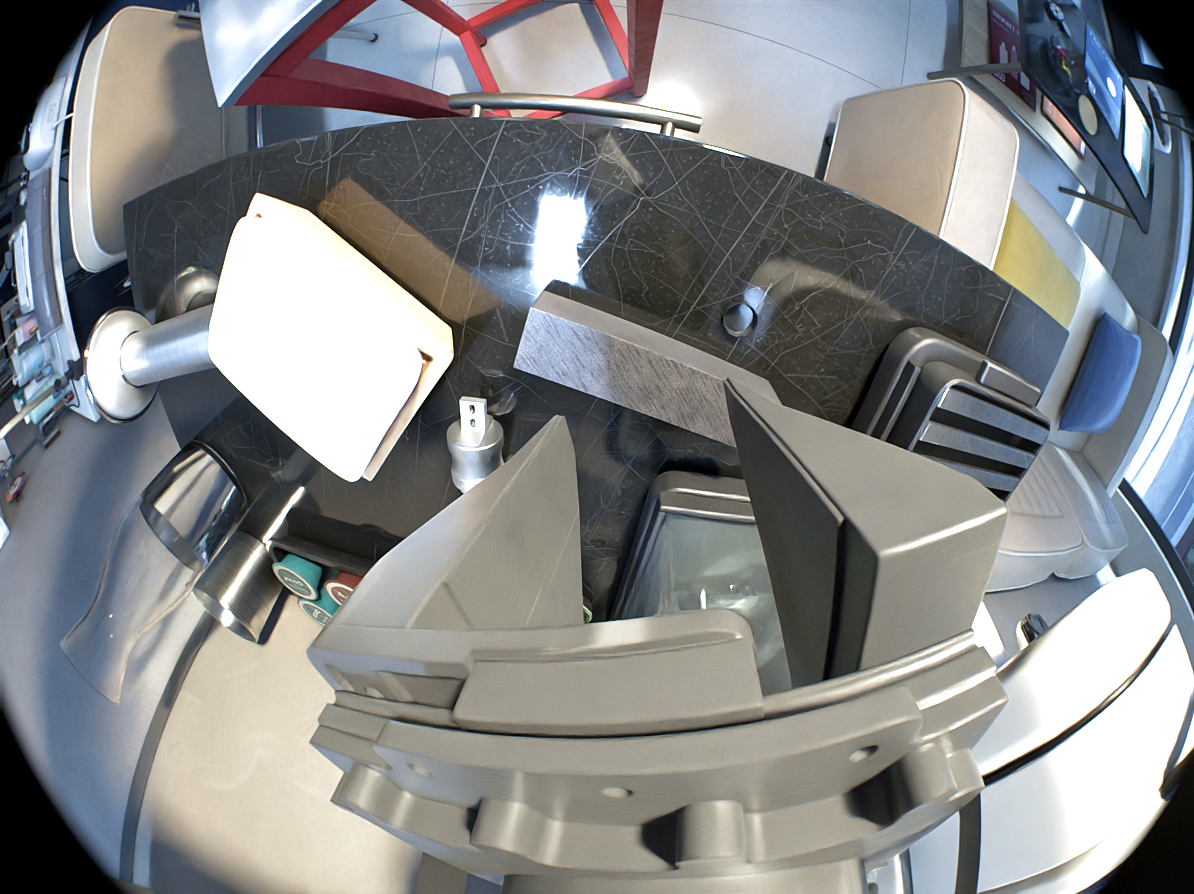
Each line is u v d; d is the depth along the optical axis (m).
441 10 0.430
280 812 0.183
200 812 0.126
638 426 0.211
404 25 0.598
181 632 0.275
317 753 0.252
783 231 0.151
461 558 0.058
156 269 0.150
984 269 0.142
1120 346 0.421
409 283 0.171
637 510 0.246
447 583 0.053
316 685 0.310
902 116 0.406
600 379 0.169
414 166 0.139
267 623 0.342
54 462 0.301
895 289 0.158
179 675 0.232
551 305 0.161
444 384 0.202
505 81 0.727
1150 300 0.439
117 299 0.632
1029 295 0.429
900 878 0.061
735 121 0.767
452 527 0.067
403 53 0.651
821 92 0.684
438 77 0.707
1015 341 0.160
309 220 0.136
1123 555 0.573
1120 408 0.505
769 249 0.156
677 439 0.215
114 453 0.421
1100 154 0.251
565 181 0.145
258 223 0.109
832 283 0.161
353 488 0.252
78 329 0.465
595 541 0.264
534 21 0.629
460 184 0.145
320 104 0.214
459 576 0.056
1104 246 0.633
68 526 0.248
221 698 0.245
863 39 0.561
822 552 0.051
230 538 0.297
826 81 0.663
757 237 0.154
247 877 0.100
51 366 0.333
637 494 0.238
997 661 0.139
